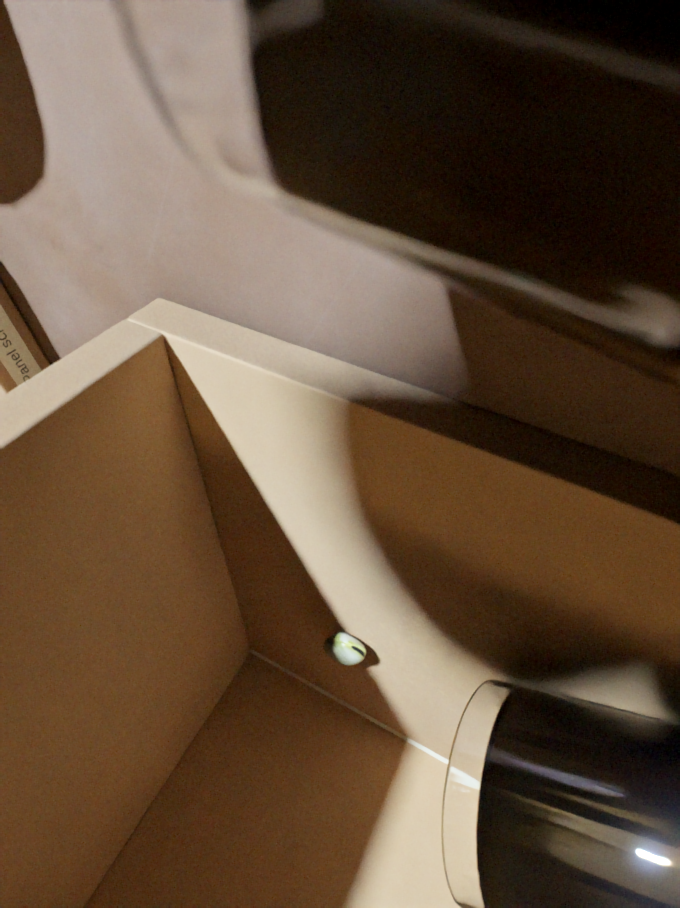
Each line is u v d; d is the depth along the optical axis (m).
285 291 0.138
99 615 0.175
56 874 0.216
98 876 0.256
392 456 0.140
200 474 0.200
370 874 0.268
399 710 0.285
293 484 0.174
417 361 0.133
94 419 0.139
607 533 0.121
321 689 0.330
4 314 0.208
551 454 0.123
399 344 0.132
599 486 0.116
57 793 0.193
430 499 0.145
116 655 0.194
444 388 0.135
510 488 0.127
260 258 0.135
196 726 0.305
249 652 0.345
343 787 0.294
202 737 0.309
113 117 0.127
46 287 0.193
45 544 0.140
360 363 0.143
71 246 0.169
